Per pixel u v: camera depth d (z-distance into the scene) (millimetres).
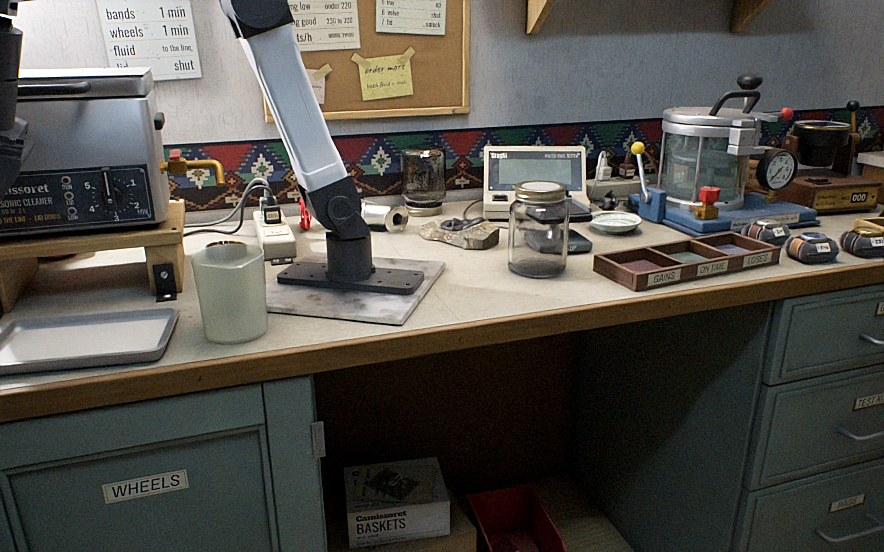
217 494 816
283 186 1301
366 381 1460
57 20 1097
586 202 1253
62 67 1120
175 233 907
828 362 1080
